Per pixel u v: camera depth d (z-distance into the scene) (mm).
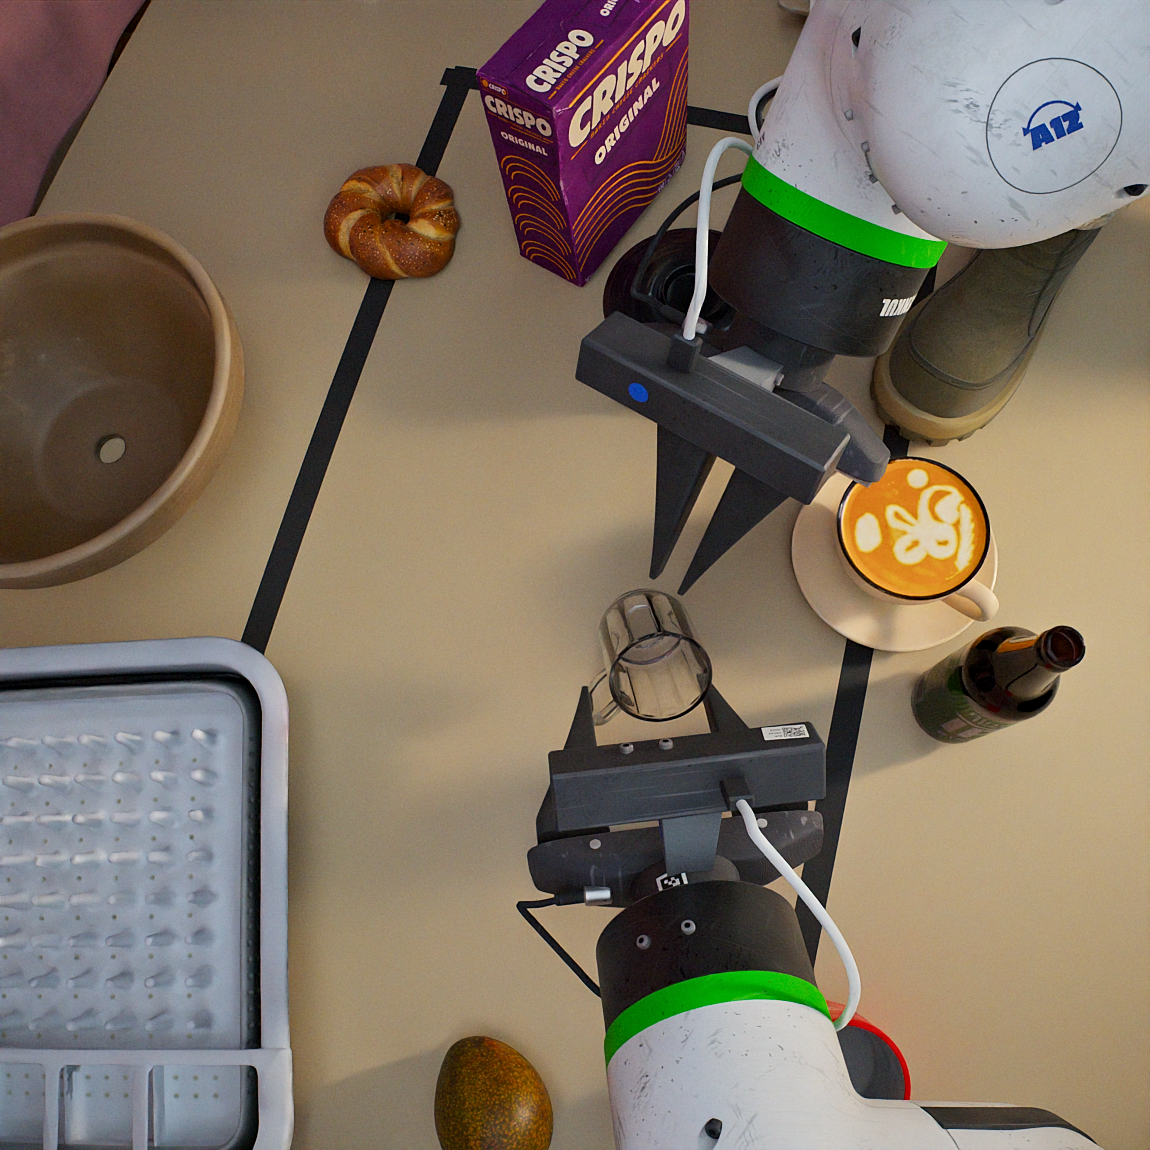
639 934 465
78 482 770
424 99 888
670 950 451
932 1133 409
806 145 445
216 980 638
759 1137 377
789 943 467
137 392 792
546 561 766
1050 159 311
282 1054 596
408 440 793
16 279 731
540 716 733
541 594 759
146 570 760
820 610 740
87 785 655
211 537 768
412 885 698
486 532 772
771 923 469
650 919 467
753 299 485
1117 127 304
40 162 855
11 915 647
